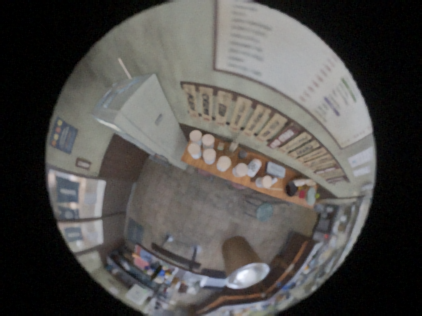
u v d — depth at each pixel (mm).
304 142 456
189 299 872
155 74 387
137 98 361
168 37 154
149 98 441
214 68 298
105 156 879
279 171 860
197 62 293
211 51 226
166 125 741
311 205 808
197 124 852
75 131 301
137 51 194
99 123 635
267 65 200
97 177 789
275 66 187
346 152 209
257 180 873
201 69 328
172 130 864
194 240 1532
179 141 1104
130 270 770
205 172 1241
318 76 101
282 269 893
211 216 1657
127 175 1462
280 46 101
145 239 1475
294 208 1639
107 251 693
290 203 1128
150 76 354
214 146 977
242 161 944
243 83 337
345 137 163
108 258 562
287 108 339
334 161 338
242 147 900
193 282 581
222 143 913
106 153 886
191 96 501
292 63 135
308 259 508
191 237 1547
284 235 1491
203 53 241
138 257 622
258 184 843
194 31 135
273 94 317
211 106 535
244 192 1755
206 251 1472
